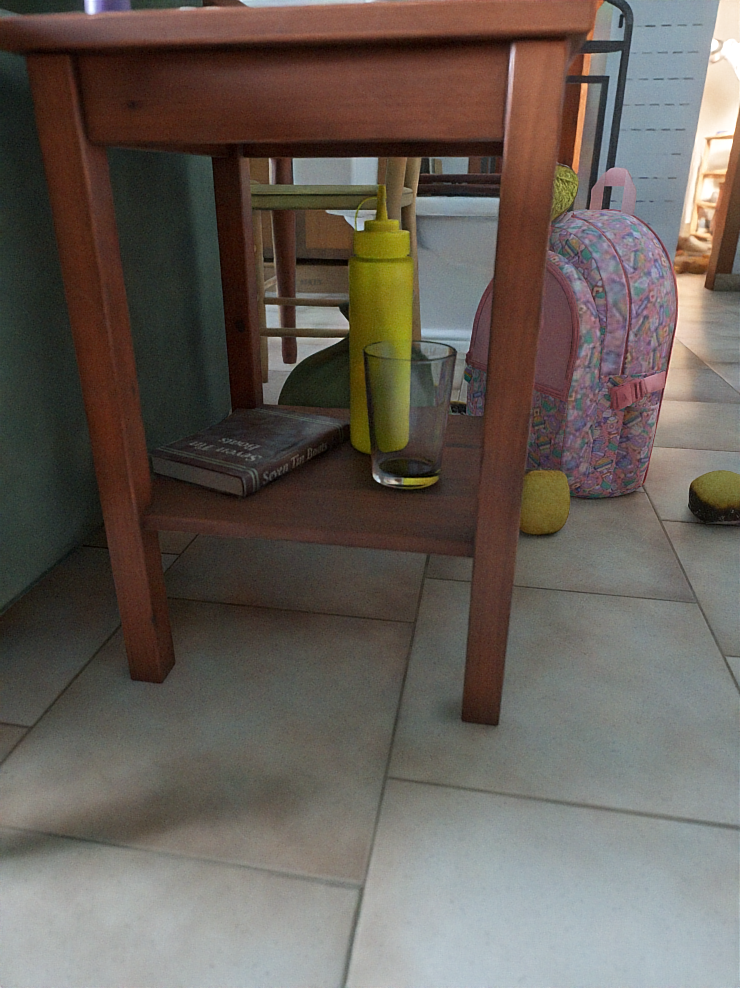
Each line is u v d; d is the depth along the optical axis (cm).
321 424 78.0
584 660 72.9
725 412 151.9
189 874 50.3
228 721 64.6
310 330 129.6
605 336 98.3
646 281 97.2
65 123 49.0
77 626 78.3
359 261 67.7
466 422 86.3
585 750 61.4
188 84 47.3
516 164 45.0
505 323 49.2
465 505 64.1
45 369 59.1
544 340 103.3
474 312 203.0
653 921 47.2
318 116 46.7
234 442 72.5
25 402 56.9
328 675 70.7
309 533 59.9
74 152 49.7
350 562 91.7
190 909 47.8
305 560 92.1
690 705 66.7
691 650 74.5
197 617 80.1
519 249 47.1
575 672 71.2
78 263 53.0
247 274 84.5
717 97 580.8
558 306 100.4
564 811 55.4
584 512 105.7
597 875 50.3
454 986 43.3
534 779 58.4
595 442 105.2
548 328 102.3
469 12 41.2
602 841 52.9
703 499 100.3
